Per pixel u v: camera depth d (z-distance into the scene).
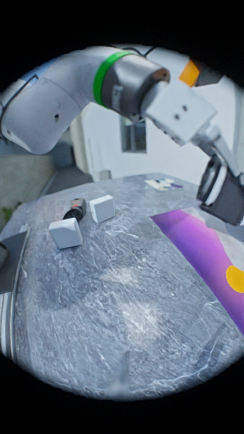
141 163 1.589
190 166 0.908
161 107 0.089
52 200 0.652
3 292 0.154
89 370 0.089
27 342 0.105
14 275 0.196
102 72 0.067
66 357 0.102
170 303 0.185
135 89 0.077
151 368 0.092
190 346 0.110
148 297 0.202
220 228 0.344
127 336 0.143
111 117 1.821
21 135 0.101
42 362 0.082
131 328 0.154
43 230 0.401
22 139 0.107
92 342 0.132
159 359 0.103
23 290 0.199
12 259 0.235
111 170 2.797
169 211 0.453
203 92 0.429
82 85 0.088
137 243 0.327
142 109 0.110
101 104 0.118
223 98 0.345
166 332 0.141
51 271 0.254
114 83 0.077
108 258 0.290
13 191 1.895
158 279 0.232
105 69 0.063
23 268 0.253
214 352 0.086
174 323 0.152
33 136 0.111
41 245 0.333
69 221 0.292
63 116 0.118
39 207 0.589
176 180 0.831
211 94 0.393
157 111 0.094
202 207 0.141
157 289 0.214
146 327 0.154
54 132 0.131
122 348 0.125
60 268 0.264
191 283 0.212
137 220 0.419
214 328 0.123
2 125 0.077
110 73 0.067
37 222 0.453
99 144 3.013
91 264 0.275
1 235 0.384
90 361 0.103
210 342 0.104
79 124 4.271
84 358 0.106
